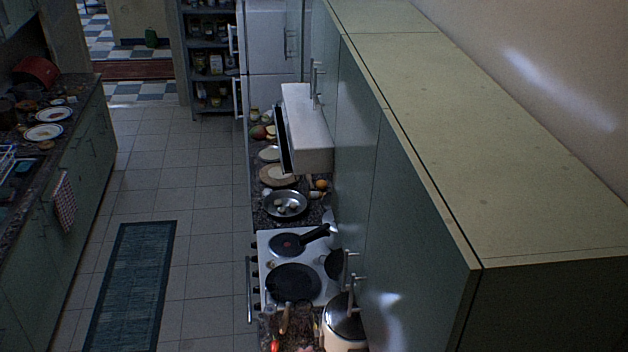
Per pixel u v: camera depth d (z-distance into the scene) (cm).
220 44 487.2
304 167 170.9
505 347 78.9
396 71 121.8
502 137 96.2
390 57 129.5
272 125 341.0
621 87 80.5
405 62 127.0
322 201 268.4
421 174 84.8
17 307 249.7
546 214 76.5
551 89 99.0
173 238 376.6
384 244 109.6
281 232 255.5
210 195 423.8
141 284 337.5
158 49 702.2
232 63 526.8
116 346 296.3
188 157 472.0
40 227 282.2
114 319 312.6
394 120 100.8
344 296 198.0
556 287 71.4
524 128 99.6
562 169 87.4
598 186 83.4
